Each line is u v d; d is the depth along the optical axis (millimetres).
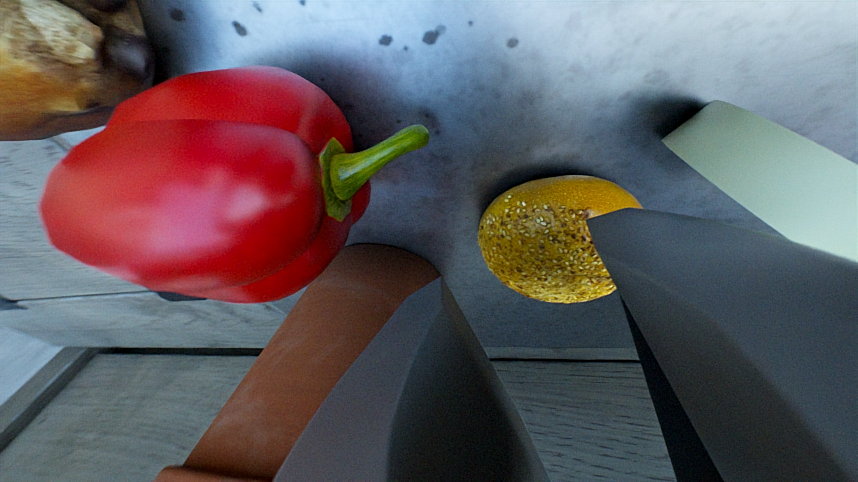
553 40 86
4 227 200
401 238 157
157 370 348
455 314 73
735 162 67
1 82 68
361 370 54
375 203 141
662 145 104
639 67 88
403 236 155
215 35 96
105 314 293
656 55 86
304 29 92
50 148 142
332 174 79
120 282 239
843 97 87
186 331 299
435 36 88
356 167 81
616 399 210
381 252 155
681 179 113
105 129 66
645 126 100
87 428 311
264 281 68
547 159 113
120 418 310
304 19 90
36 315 321
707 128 76
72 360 381
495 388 71
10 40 65
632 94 94
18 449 314
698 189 115
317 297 133
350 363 103
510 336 222
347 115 111
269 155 54
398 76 98
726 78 88
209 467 82
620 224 61
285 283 72
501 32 86
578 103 98
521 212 105
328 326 116
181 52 101
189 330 296
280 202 51
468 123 107
